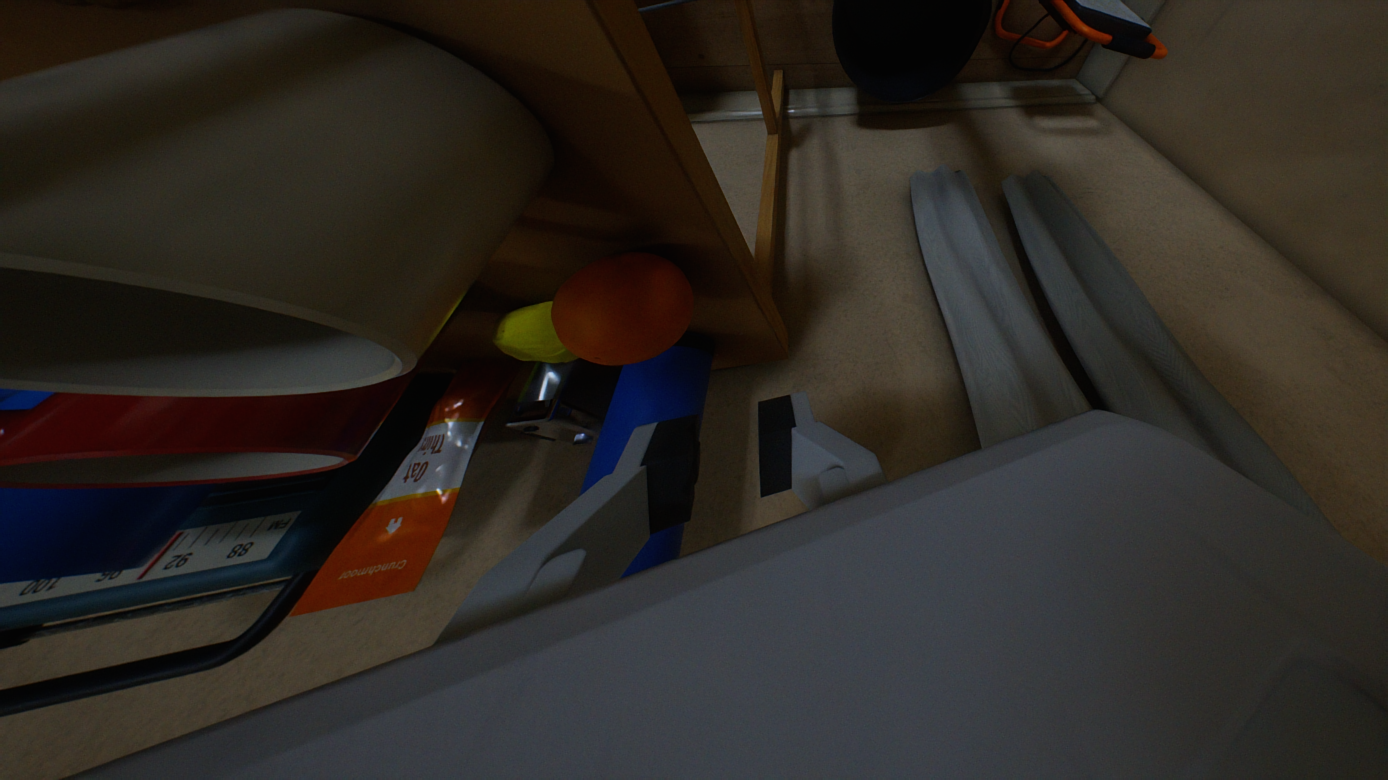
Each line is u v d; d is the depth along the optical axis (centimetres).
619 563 6.4
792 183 66.6
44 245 5.0
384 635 27.4
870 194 65.4
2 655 26.0
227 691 25.3
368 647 27.0
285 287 6.6
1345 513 35.2
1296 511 5.4
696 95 85.0
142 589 19.5
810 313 48.0
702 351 30.6
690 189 17.3
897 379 42.4
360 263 7.6
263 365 9.3
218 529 21.1
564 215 17.3
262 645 26.8
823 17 76.8
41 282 7.4
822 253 55.3
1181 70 72.6
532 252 19.1
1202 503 5.4
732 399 40.1
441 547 30.9
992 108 90.0
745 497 34.1
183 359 8.6
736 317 29.8
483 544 31.1
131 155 5.9
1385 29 46.1
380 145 8.5
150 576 19.7
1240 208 64.4
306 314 6.8
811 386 41.4
